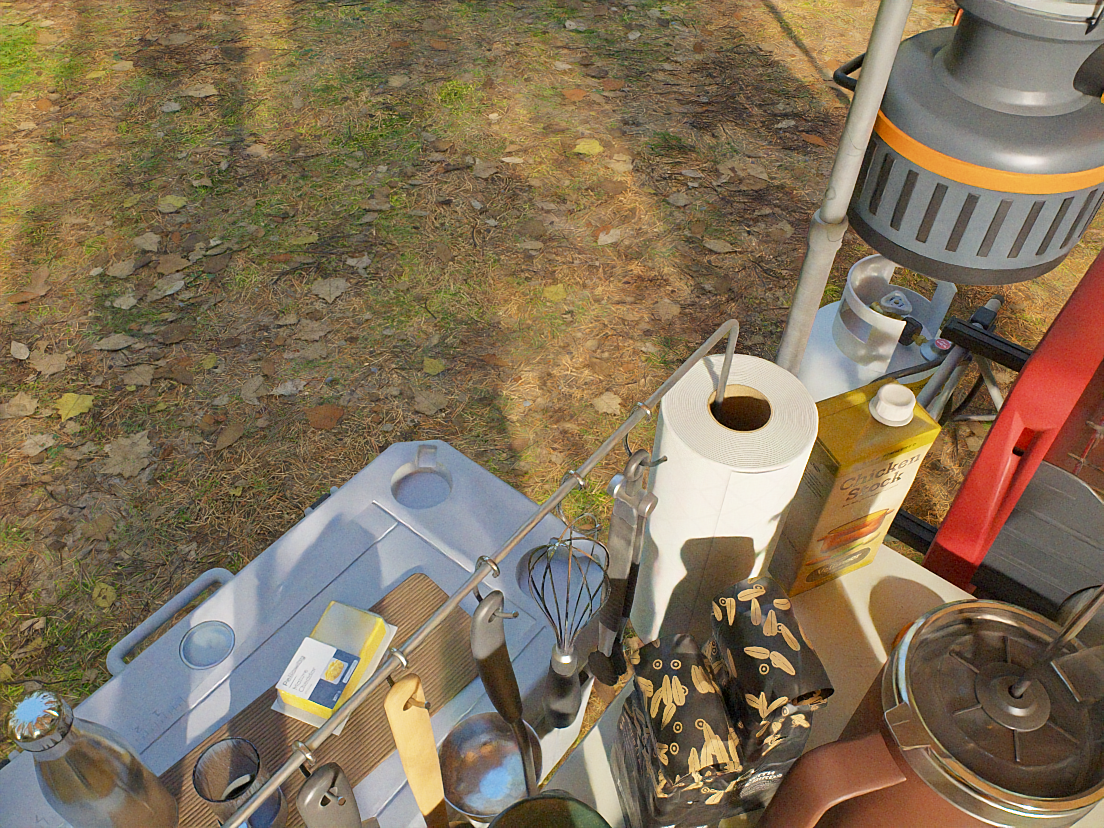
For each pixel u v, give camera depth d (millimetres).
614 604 662
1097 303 787
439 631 1184
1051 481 786
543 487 1922
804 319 697
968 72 591
